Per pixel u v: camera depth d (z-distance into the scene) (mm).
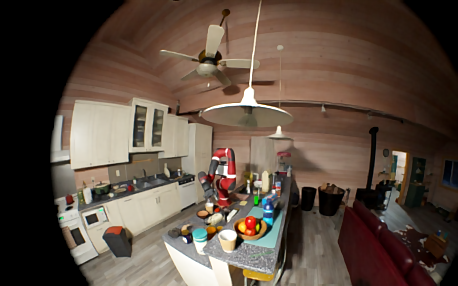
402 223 1750
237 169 4087
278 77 2036
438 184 1618
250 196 1997
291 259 1580
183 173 2897
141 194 1584
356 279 806
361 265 846
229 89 2352
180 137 2795
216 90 2430
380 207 2818
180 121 2704
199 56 919
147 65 1492
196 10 765
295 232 2320
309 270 1315
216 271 595
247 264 513
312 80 1937
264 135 3754
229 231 655
